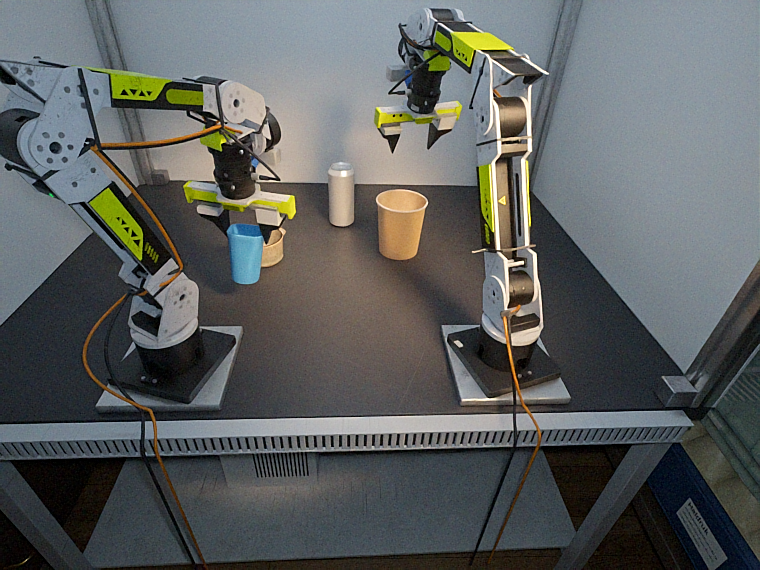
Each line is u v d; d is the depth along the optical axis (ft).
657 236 2.743
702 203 2.395
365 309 2.879
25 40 2.798
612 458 3.645
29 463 3.445
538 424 2.203
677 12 2.580
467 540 3.558
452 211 4.140
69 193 1.523
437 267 3.332
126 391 2.182
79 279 3.008
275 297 2.941
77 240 3.338
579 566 3.524
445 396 2.311
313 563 4.051
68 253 3.231
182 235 3.555
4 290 2.630
